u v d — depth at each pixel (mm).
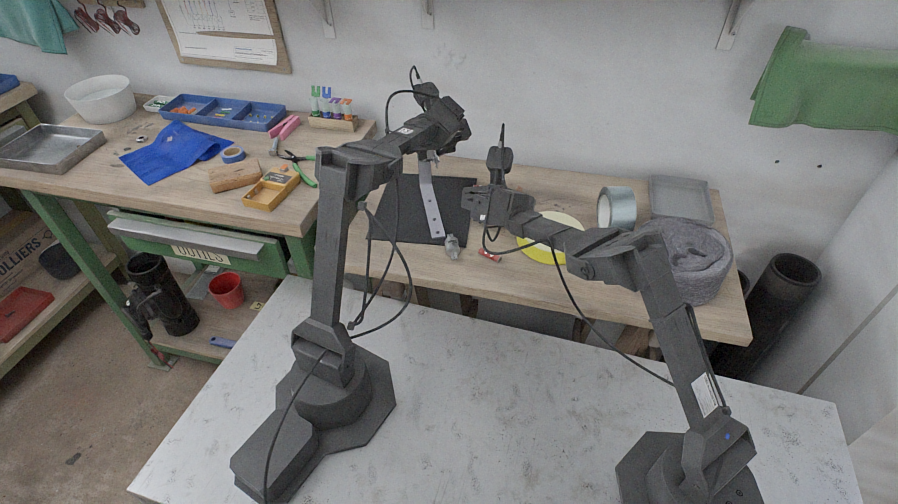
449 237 1019
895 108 888
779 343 1369
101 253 1941
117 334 1872
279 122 1293
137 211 1149
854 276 1091
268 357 921
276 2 1162
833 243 1192
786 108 929
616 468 748
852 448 1020
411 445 791
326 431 802
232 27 1226
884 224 1022
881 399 947
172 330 1609
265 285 1794
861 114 908
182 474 766
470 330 955
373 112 1300
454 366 896
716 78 1022
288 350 931
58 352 1818
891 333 950
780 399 833
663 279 594
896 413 917
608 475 749
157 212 1081
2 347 1619
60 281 1834
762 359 1452
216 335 1634
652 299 591
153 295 1448
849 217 1145
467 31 1091
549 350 917
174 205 1048
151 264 1519
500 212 821
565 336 1720
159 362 1735
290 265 1862
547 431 802
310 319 743
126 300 1545
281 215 1009
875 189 1069
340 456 781
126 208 1153
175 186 1093
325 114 1241
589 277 635
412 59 1170
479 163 1272
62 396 1684
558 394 850
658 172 1201
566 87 1118
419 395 855
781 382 1323
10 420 1623
